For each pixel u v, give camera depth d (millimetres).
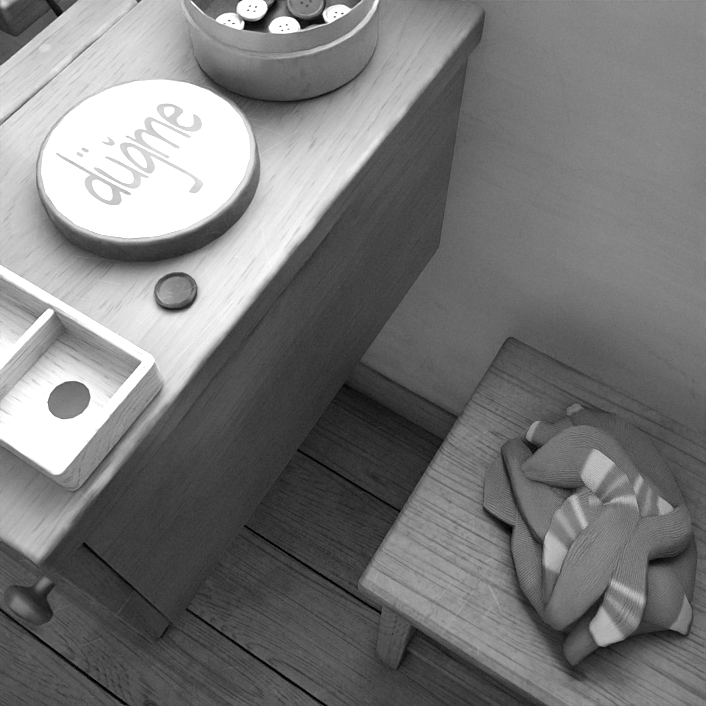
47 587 504
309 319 491
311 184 432
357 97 463
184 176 415
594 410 696
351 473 1155
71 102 462
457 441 703
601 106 573
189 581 531
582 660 615
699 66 508
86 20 496
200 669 1027
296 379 525
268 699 1010
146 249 398
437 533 664
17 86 469
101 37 489
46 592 504
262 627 1052
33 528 341
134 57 480
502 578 646
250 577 1084
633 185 613
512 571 648
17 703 1010
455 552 656
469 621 630
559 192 663
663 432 706
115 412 344
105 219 402
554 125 611
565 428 672
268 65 437
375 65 476
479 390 728
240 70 446
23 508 345
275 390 499
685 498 677
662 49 513
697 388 762
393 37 487
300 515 1125
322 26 423
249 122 437
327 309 512
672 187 594
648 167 592
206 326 389
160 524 437
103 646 1042
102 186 412
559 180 652
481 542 660
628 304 724
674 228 624
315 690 1015
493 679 1019
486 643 622
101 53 482
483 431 708
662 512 614
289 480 1150
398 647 874
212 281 402
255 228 418
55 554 342
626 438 665
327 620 1056
